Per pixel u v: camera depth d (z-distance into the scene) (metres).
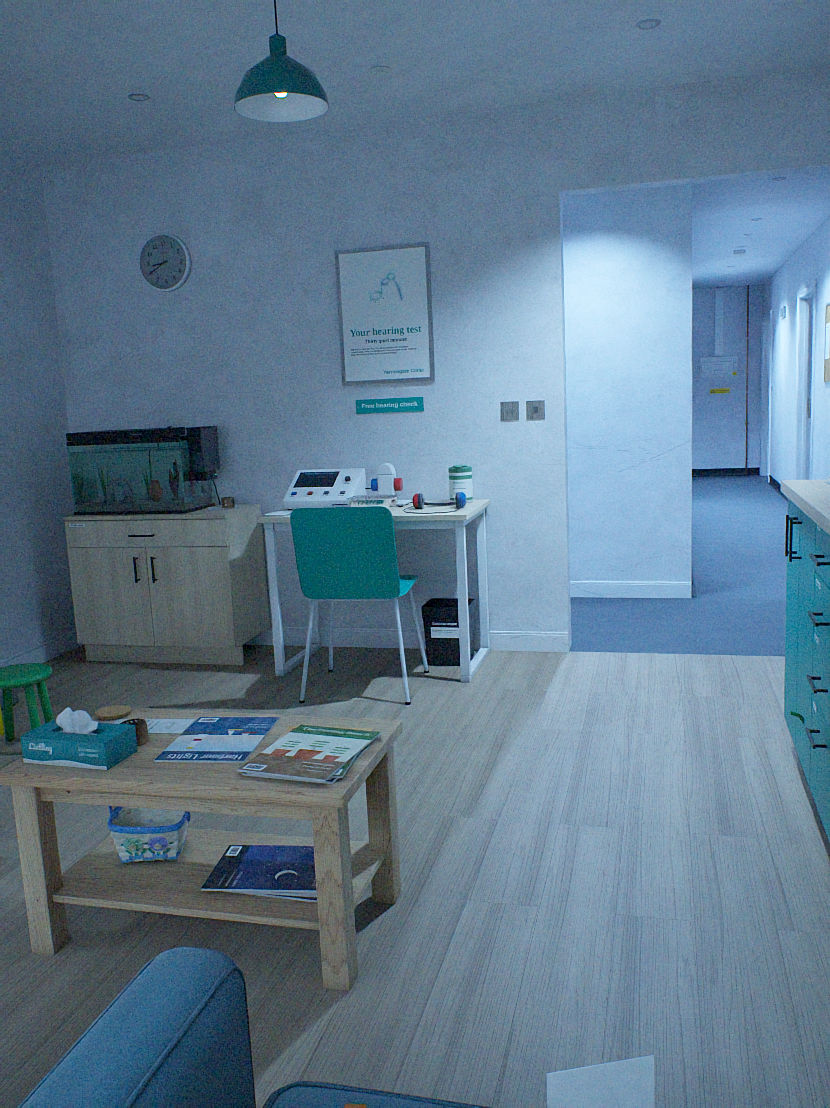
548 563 4.427
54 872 2.160
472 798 2.892
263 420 4.666
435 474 4.491
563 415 4.292
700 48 3.530
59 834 2.778
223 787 1.943
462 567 3.981
